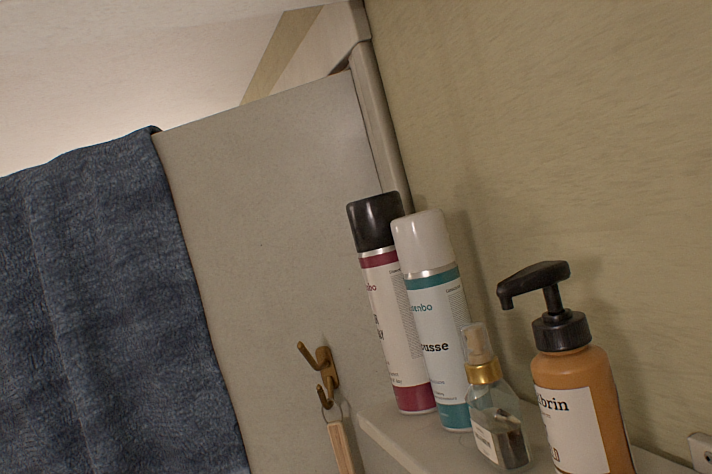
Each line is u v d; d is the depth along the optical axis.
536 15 0.408
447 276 0.498
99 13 0.495
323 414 0.775
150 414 0.865
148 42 0.932
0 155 1.399
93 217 0.843
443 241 0.499
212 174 0.798
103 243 0.843
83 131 1.385
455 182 0.578
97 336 0.849
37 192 0.832
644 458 0.395
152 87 1.181
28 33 0.496
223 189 0.797
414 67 0.593
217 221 0.806
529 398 0.559
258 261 0.800
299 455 0.825
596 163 0.393
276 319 0.805
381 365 0.781
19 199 0.860
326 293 0.785
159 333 0.821
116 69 1.017
